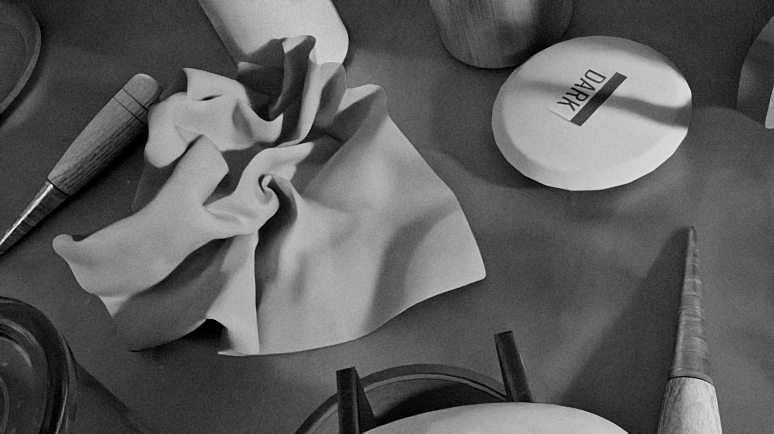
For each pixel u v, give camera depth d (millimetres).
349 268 314
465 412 124
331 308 307
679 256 281
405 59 373
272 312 312
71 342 343
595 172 290
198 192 301
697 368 246
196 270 341
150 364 325
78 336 344
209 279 316
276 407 297
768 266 270
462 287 300
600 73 307
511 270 298
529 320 285
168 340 312
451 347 288
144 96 381
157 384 318
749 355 257
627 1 351
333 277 311
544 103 307
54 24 474
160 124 309
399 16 390
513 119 312
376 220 327
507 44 335
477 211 316
